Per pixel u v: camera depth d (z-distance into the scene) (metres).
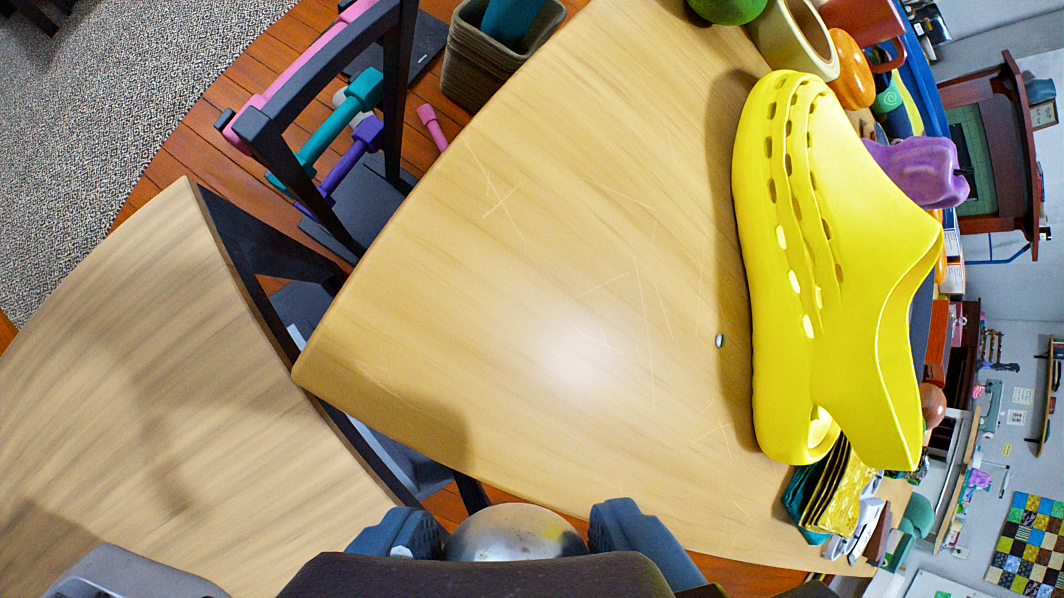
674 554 0.056
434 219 0.130
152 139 0.571
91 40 0.426
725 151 0.186
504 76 0.677
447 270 0.132
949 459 0.854
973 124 0.727
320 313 0.628
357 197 0.765
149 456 0.140
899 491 0.429
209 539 0.151
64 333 0.116
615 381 0.159
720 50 0.191
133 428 0.137
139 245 0.141
